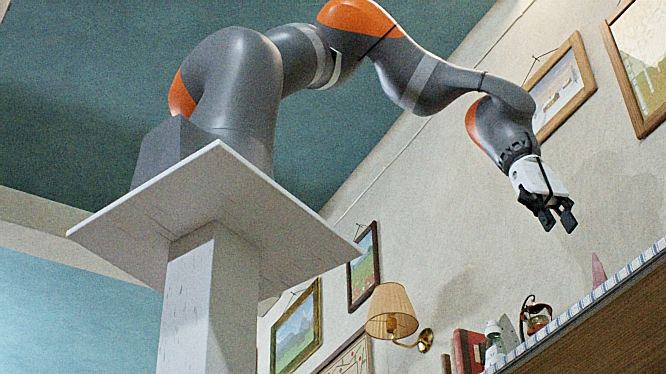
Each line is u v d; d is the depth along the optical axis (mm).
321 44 1714
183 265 1266
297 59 1664
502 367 1565
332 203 3636
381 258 3125
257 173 1199
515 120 1794
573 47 2397
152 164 1298
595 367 1574
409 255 2946
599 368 1578
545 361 1545
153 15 2838
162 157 1289
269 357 3808
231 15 2852
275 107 1464
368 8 1823
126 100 3143
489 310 2431
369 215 3320
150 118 3221
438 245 2792
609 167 2139
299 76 1675
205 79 1467
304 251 1343
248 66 1442
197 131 1335
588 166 2217
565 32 2483
